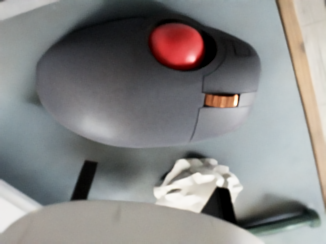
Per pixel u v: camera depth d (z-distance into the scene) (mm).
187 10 221
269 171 278
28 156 235
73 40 194
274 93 254
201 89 188
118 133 191
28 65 215
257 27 234
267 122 261
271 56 243
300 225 287
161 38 184
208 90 189
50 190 247
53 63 196
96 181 252
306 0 1042
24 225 76
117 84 182
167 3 218
